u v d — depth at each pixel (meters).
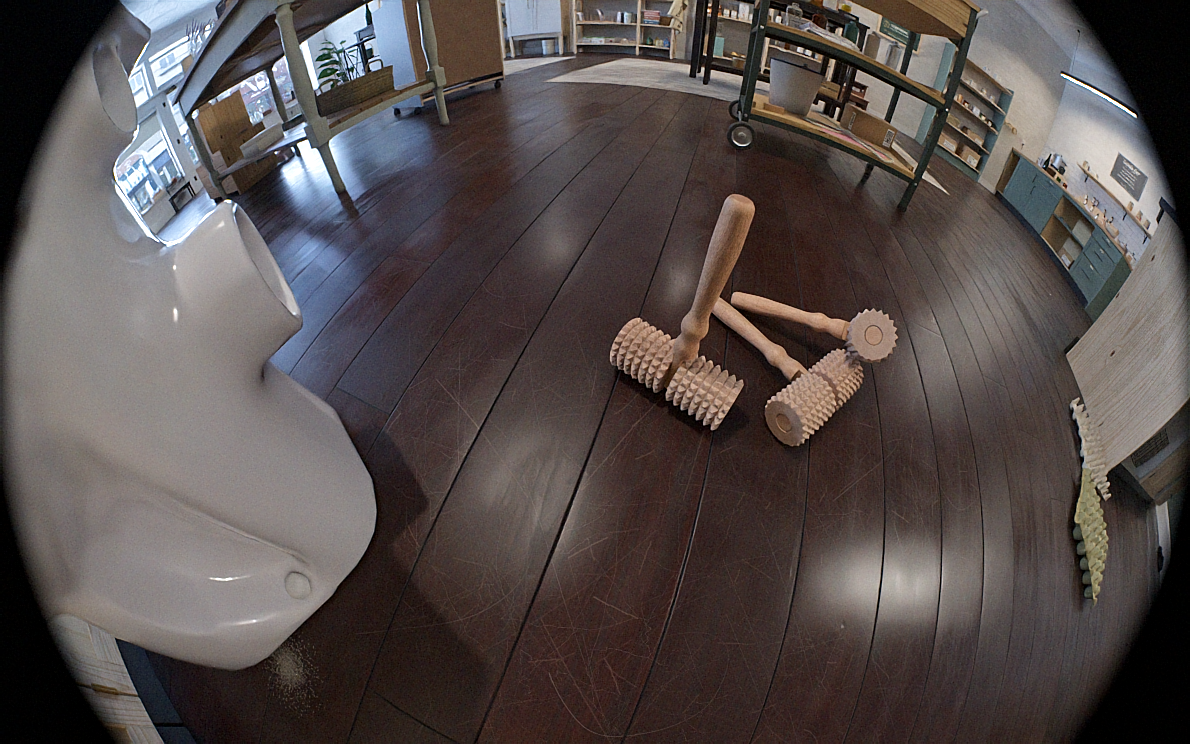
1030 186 1.421
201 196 1.966
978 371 0.421
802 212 0.684
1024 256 0.957
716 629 0.256
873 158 0.732
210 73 0.353
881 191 0.882
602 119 1.050
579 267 0.534
